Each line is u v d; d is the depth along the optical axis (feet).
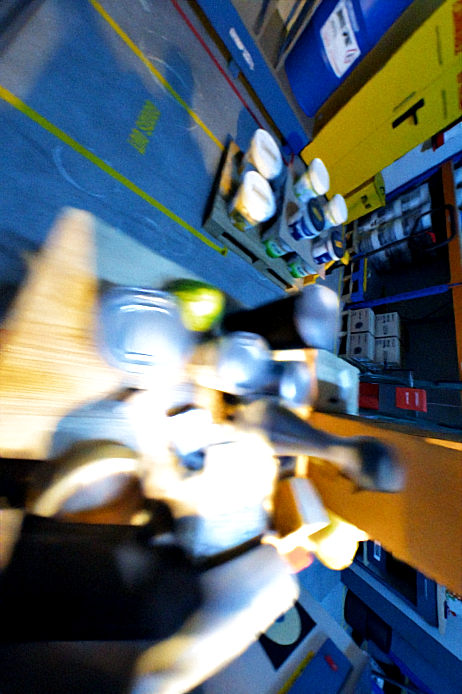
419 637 5.902
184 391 1.107
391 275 11.545
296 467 1.738
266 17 4.606
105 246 0.904
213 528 1.153
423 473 1.202
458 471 1.089
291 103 5.847
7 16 2.618
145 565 0.218
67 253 0.814
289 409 0.923
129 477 0.452
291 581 1.180
